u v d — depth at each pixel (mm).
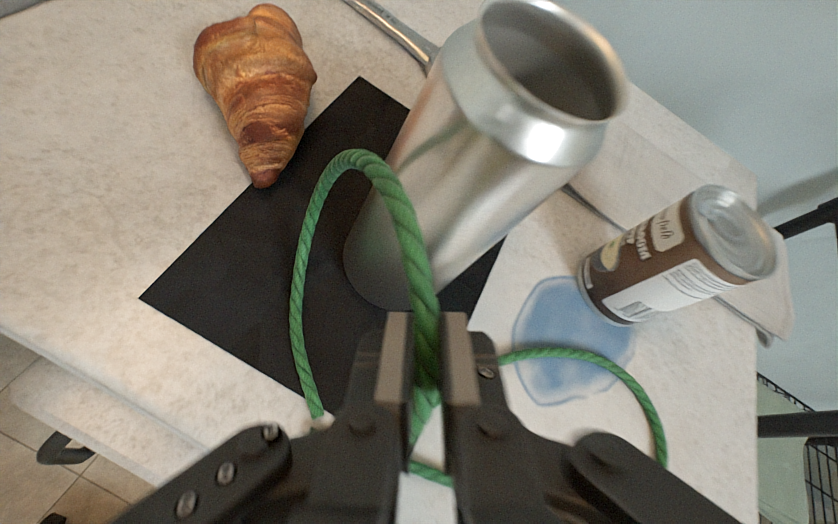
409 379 91
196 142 262
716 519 59
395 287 223
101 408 339
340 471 67
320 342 237
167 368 206
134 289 215
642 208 382
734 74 557
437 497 226
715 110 597
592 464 67
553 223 347
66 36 260
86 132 240
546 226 343
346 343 242
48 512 787
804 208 644
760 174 634
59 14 265
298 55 252
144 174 242
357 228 223
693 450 302
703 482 293
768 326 381
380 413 78
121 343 203
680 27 545
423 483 227
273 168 253
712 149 498
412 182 161
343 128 308
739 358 360
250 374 218
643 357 322
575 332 307
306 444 78
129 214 229
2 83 235
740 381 349
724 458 309
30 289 199
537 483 64
